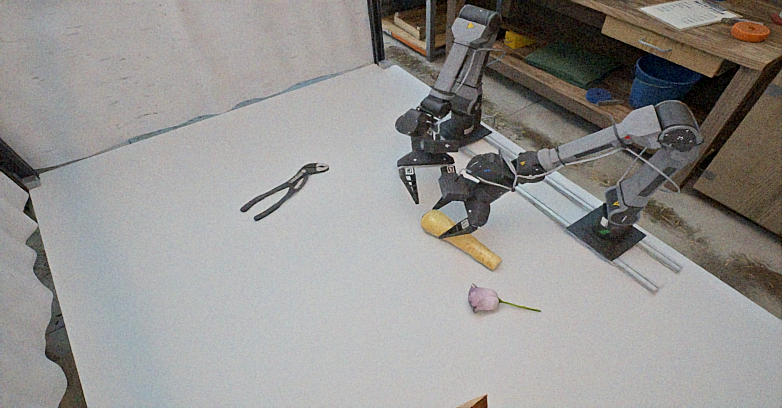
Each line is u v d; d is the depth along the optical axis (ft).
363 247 3.551
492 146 4.466
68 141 4.111
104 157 4.294
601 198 7.001
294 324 3.073
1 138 3.839
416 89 5.197
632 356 2.933
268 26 4.561
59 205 3.843
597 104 7.547
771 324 3.116
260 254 3.493
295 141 4.494
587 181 7.273
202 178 4.099
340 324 3.076
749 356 2.941
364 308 3.166
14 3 3.301
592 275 3.382
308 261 3.450
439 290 3.276
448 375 2.833
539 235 3.655
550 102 8.889
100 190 3.977
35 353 2.786
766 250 6.301
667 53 6.002
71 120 4.028
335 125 4.690
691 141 2.567
